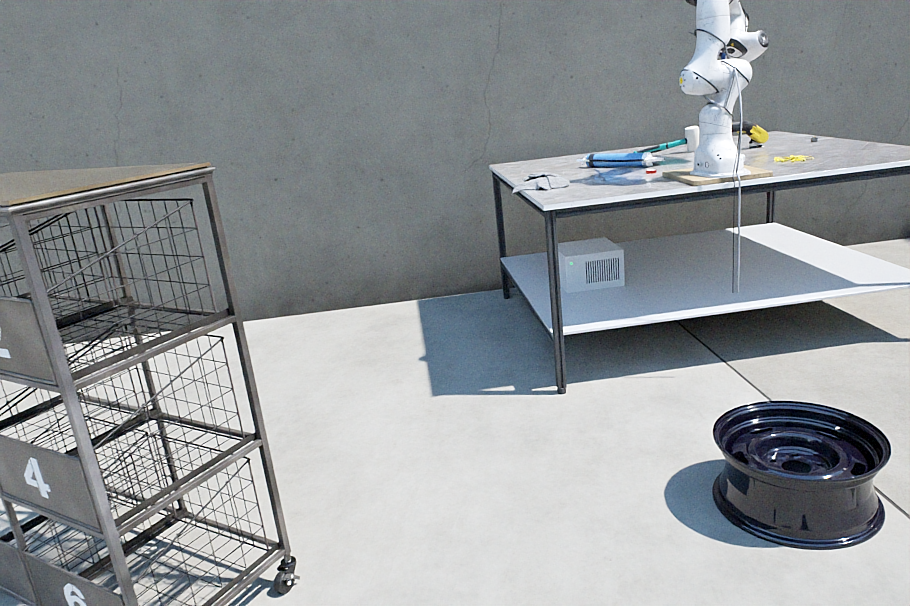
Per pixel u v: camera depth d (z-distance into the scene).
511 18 3.568
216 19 3.453
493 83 3.654
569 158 3.544
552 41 3.618
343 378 2.994
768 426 1.998
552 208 2.405
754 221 3.998
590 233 3.936
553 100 3.705
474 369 2.938
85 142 3.568
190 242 3.760
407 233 3.847
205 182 1.447
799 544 1.691
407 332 3.464
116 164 3.612
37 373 1.256
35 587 1.576
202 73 3.520
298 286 3.882
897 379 2.461
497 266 3.946
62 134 3.547
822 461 1.844
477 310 3.675
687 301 2.768
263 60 3.526
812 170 2.493
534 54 3.629
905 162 2.488
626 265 3.345
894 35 3.758
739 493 1.806
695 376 2.653
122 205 3.674
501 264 3.735
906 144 3.941
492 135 3.732
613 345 3.028
